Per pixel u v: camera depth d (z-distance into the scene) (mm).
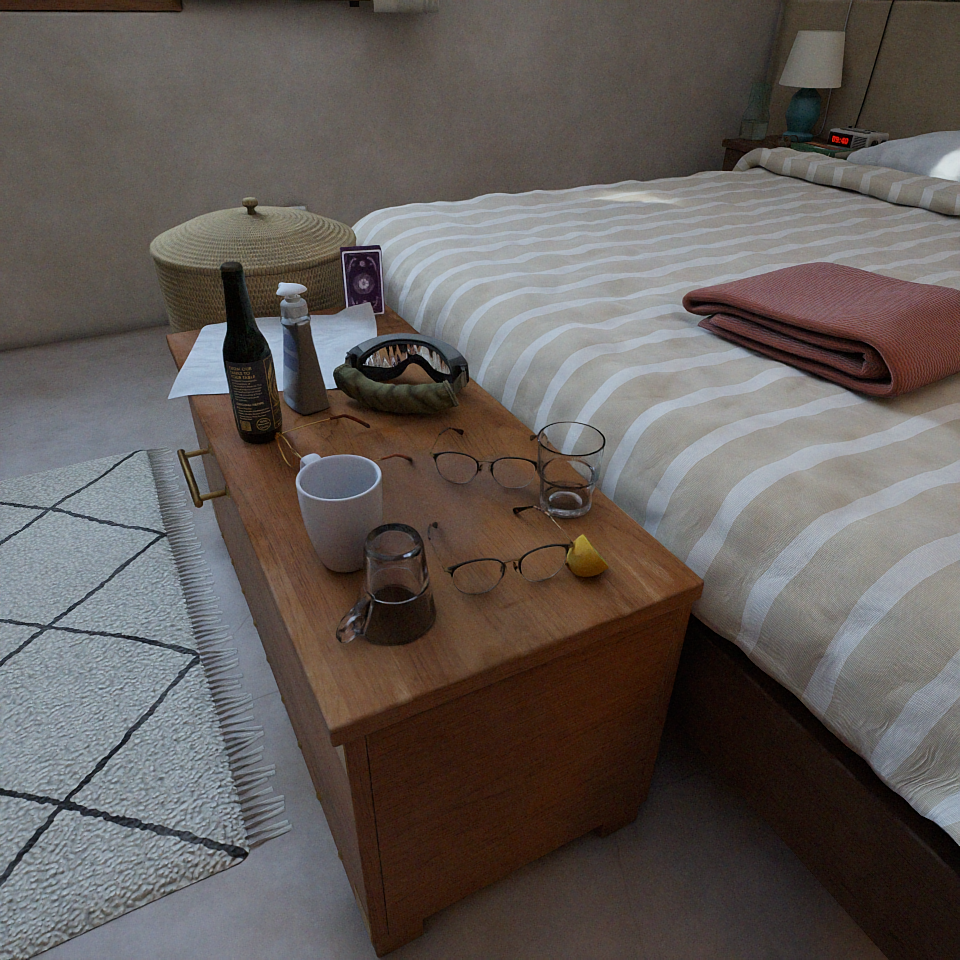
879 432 857
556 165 2865
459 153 2658
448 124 2587
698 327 1115
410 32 2380
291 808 1018
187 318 1396
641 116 2933
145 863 942
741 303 1025
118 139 2154
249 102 2264
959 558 651
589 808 910
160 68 2116
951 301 994
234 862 952
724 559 768
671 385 941
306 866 951
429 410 1024
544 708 747
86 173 2159
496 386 1120
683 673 922
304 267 1355
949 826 560
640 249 1457
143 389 2076
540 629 692
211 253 1338
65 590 1368
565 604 720
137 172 2218
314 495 755
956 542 670
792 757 781
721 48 2949
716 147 3182
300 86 2308
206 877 937
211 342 1240
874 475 773
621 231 1549
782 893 930
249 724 1134
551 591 736
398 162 2571
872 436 848
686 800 1036
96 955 860
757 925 898
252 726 1131
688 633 892
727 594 766
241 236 1362
